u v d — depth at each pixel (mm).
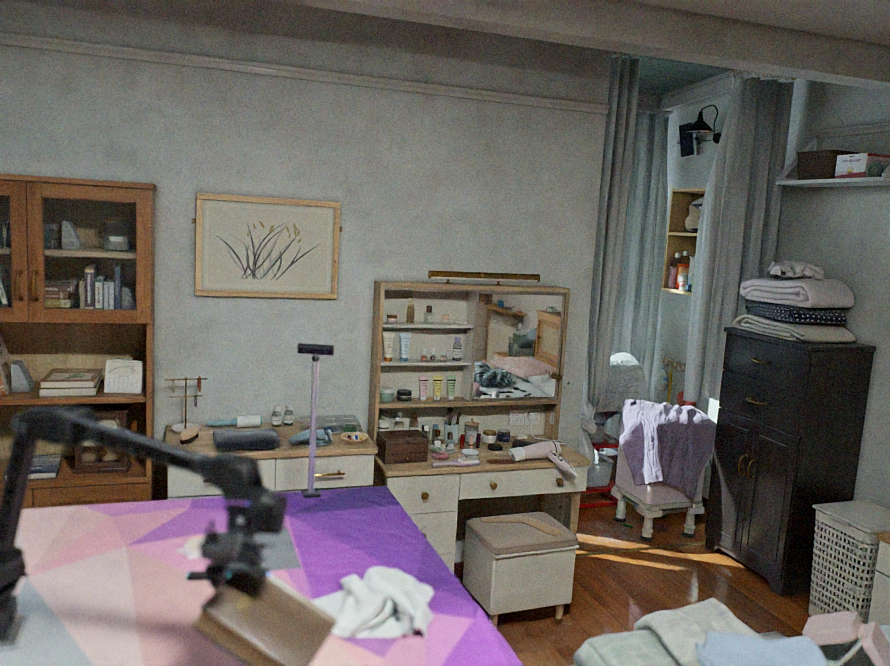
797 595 3993
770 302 4076
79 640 1729
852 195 4051
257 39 3259
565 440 4061
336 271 3502
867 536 3461
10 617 1752
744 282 4239
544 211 3815
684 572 4186
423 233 3630
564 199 3841
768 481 4031
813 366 3796
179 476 2995
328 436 3226
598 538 4579
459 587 2085
